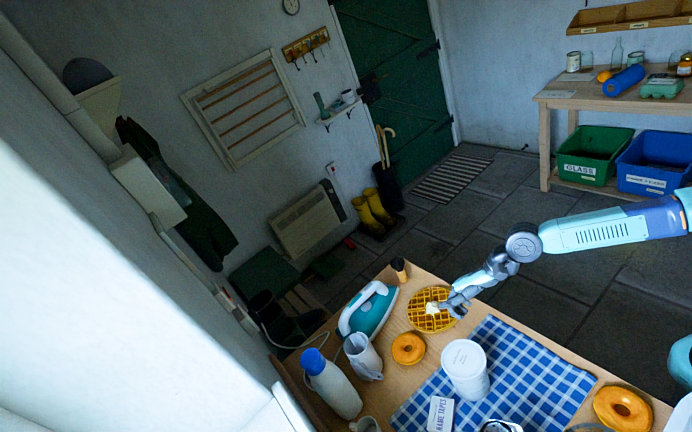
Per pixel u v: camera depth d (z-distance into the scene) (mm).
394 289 1220
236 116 2207
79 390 478
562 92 2158
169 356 541
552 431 785
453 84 3290
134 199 1016
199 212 1600
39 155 442
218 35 2005
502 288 2151
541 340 947
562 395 829
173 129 2018
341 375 893
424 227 2840
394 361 1052
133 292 480
